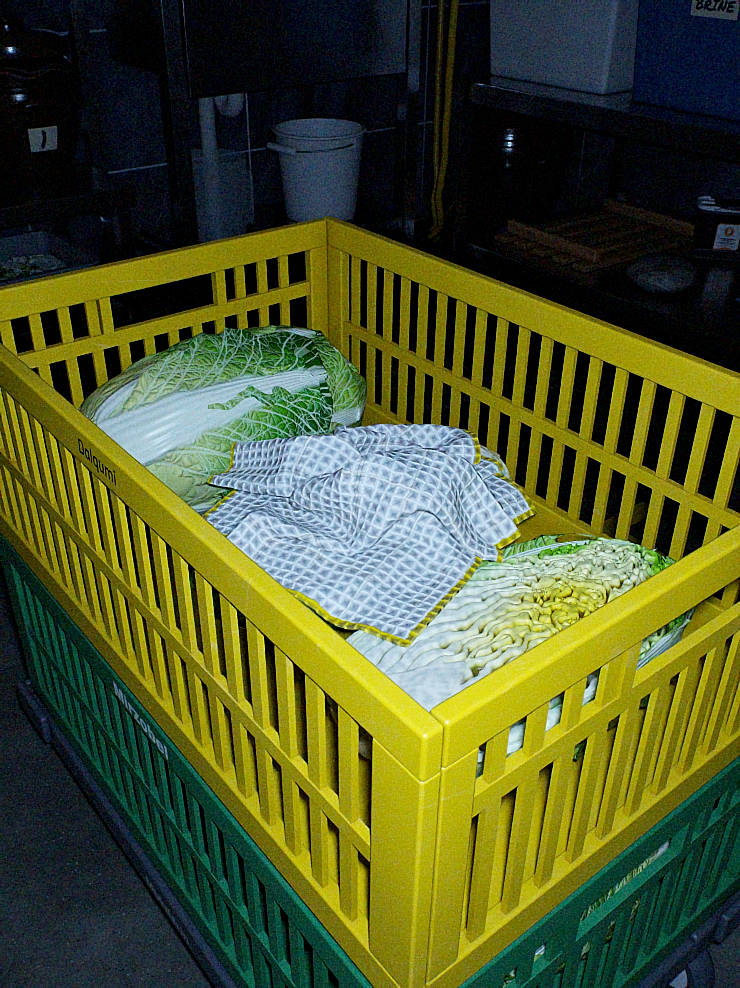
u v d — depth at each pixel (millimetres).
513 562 705
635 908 729
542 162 2593
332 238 971
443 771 396
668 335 2189
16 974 886
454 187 2308
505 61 2158
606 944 759
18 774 1087
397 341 2149
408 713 385
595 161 2800
